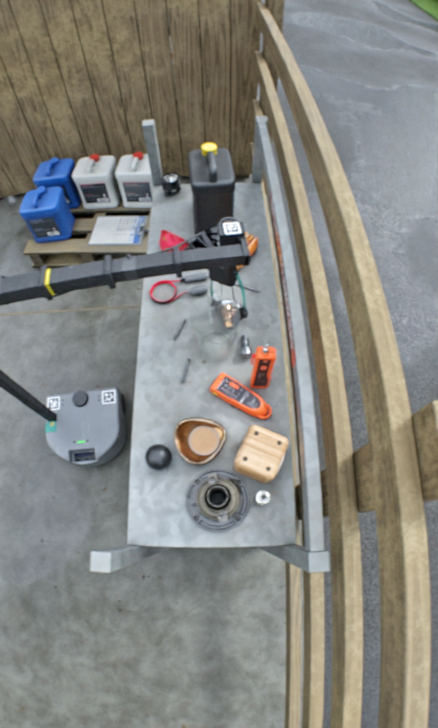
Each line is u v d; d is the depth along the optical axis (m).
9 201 2.454
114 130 2.007
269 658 1.295
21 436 1.740
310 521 0.597
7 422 1.772
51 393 1.823
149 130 1.092
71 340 1.938
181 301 1.098
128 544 0.838
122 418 1.665
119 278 0.722
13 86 1.654
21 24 1.326
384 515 0.490
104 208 2.129
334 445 0.748
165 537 0.842
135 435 0.946
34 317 2.013
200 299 1.097
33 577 1.469
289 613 1.113
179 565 1.479
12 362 1.907
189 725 1.185
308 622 0.862
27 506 1.602
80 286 0.724
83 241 2.028
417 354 1.803
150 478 0.901
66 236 2.017
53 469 1.669
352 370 1.788
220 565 1.471
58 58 1.539
